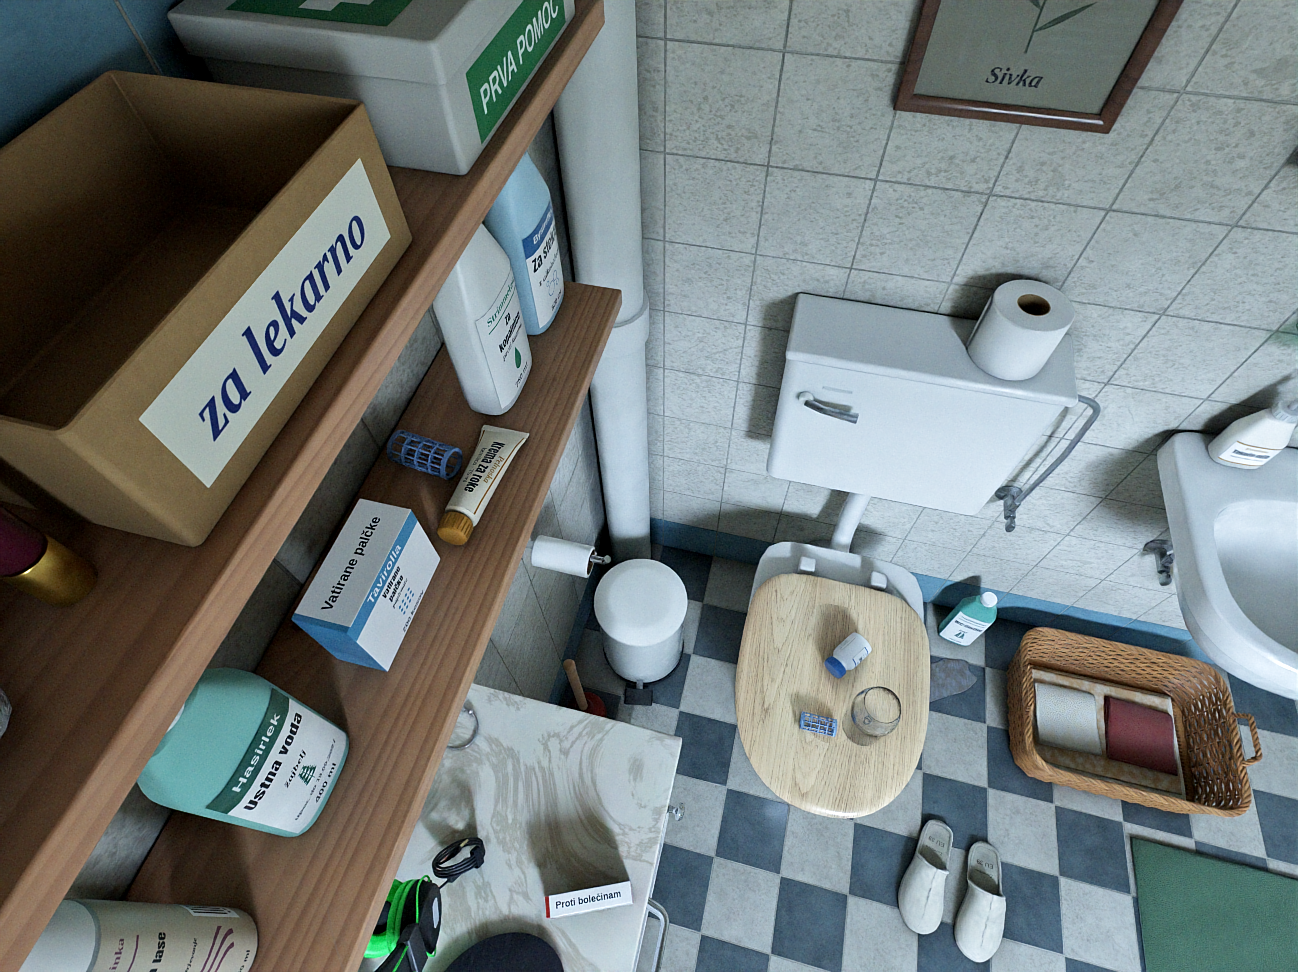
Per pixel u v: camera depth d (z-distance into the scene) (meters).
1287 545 1.145
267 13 0.362
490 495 0.624
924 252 1.009
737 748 1.671
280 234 0.278
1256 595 1.133
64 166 0.321
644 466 1.507
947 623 1.760
